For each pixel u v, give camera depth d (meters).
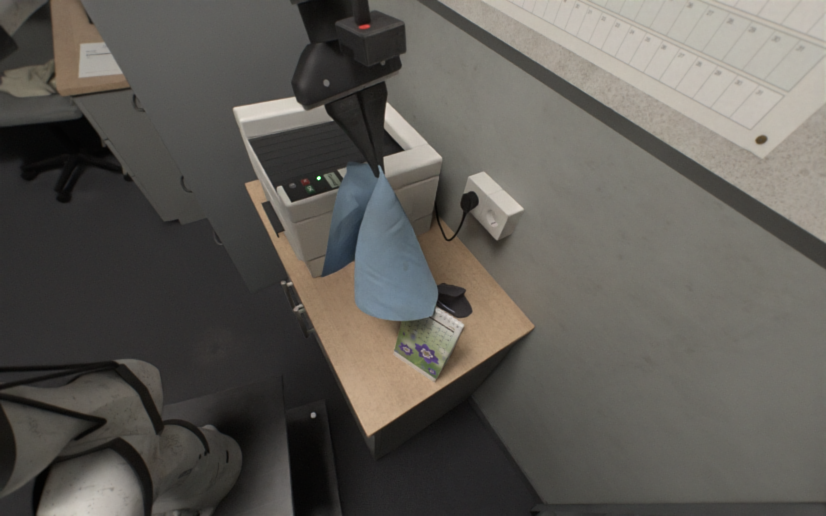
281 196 0.634
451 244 0.953
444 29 0.699
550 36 0.513
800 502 0.467
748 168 0.379
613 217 0.540
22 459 0.327
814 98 0.319
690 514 0.587
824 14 0.296
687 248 0.464
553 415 0.910
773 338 0.420
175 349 1.380
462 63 0.693
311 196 0.640
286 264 0.846
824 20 0.297
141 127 1.356
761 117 0.353
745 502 0.536
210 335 1.432
